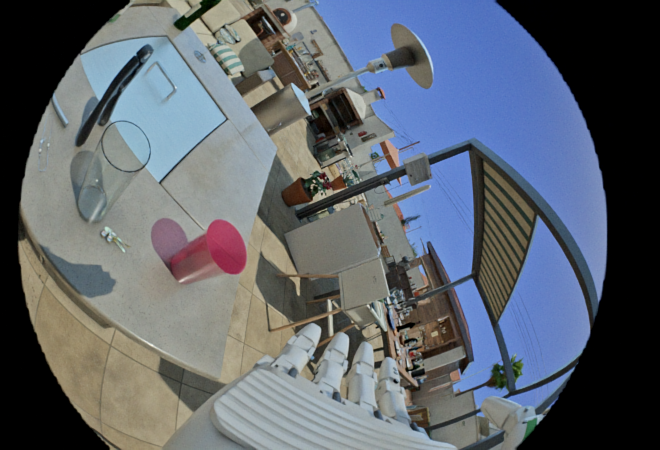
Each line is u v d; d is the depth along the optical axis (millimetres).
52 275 353
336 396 71
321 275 1883
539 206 1250
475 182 2631
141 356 682
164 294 305
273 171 2866
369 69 1817
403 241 13203
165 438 513
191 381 854
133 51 301
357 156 18819
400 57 1640
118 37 218
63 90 108
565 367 593
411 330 7065
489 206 2553
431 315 6657
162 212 356
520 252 1929
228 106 733
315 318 1609
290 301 2084
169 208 375
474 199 2878
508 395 2032
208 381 946
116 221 257
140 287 267
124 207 278
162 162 392
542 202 1242
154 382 669
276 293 1927
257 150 842
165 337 273
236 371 1157
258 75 1547
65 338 348
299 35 5061
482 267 3561
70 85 125
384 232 14464
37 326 190
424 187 5460
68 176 171
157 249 323
